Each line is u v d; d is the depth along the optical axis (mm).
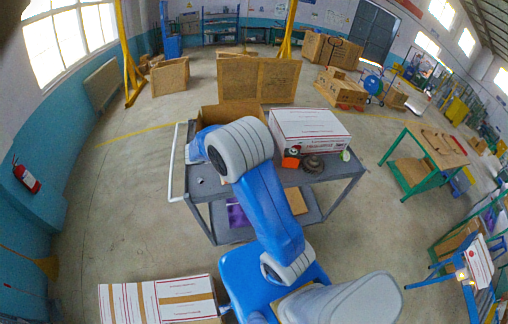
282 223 350
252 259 550
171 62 2681
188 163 544
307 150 910
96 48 1484
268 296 494
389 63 7511
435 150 1461
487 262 679
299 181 825
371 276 223
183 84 2667
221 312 959
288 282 397
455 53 5923
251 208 314
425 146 1458
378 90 3178
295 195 1575
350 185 1052
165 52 3085
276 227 342
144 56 3028
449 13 3123
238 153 255
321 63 4629
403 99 3559
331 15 4945
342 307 195
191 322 960
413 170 1971
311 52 4379
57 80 819
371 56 7390
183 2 3217
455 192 2259
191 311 910
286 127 858
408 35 5579
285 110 950
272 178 315
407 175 1938
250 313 445
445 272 1453
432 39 5434
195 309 922
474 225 1267
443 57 6555
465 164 1568
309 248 430
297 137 827
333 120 968
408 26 5023
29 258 470
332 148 949
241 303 472
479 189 2818
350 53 4311
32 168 615
